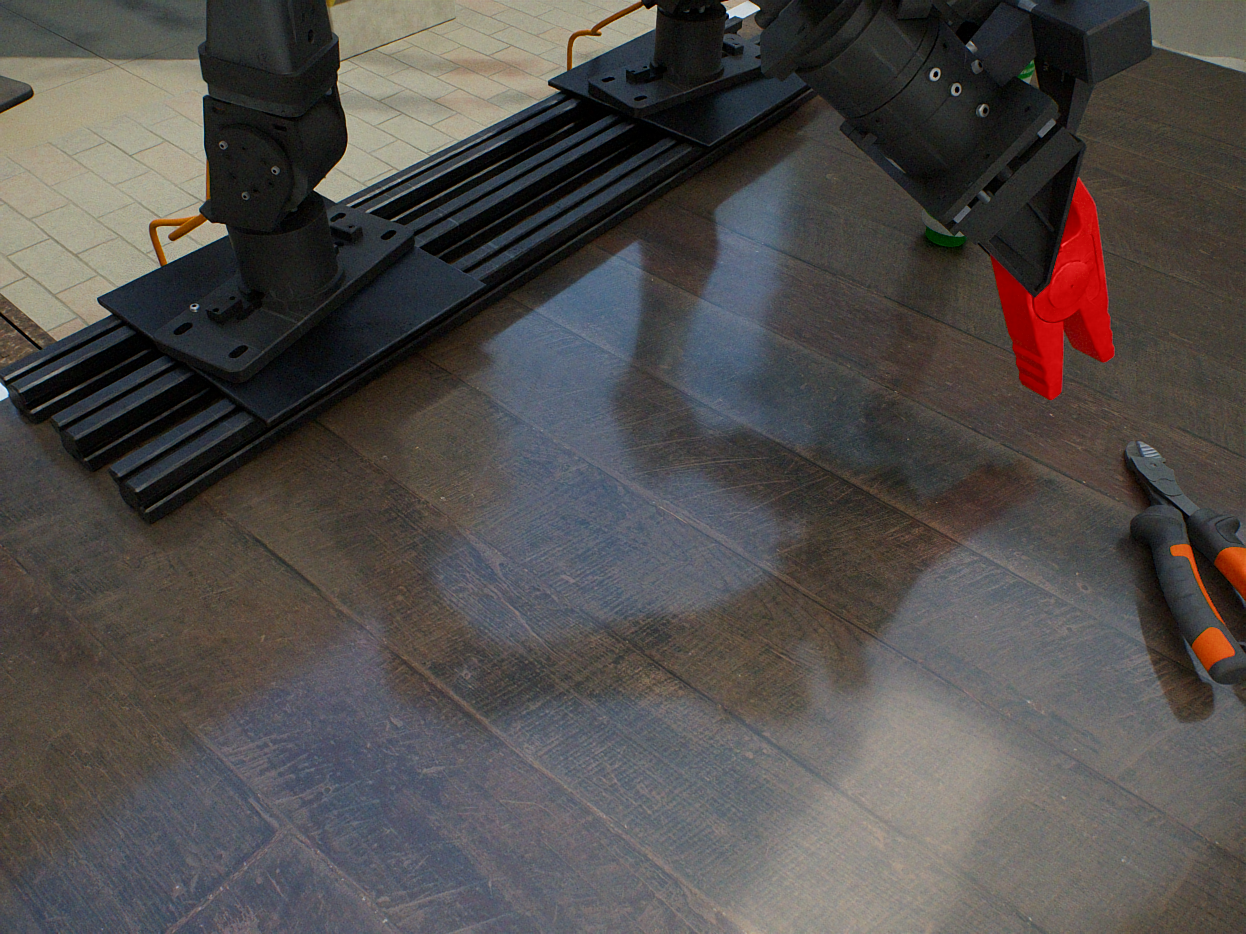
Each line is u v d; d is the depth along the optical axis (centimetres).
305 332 64.1
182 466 56.6
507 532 57.5
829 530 58.4
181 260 69.4
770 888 43.5
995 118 47.4
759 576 55.8
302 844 44.2
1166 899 43.7
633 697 50.0
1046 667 52.1
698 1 85.9
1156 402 67.6
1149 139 95.0
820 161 89.9
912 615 54.2
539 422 64.2
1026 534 58.7
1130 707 50.6
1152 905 43.5
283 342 62.5
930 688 51.0
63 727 47.8
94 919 41.7
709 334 71.3
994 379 68.8
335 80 57.0
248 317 63.5
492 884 43.2
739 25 105.3
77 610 52.6
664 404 65.8
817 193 85.8
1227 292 77.2
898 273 77.6
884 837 45.3
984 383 68.4
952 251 80.0
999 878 44.1
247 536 56.6
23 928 41.3
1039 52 46.7
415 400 65.3
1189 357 71.2
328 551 56.0
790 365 69.1
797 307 74.0
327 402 63.7
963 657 52.4
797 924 42.5
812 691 50.6
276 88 52.4
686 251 78.8
